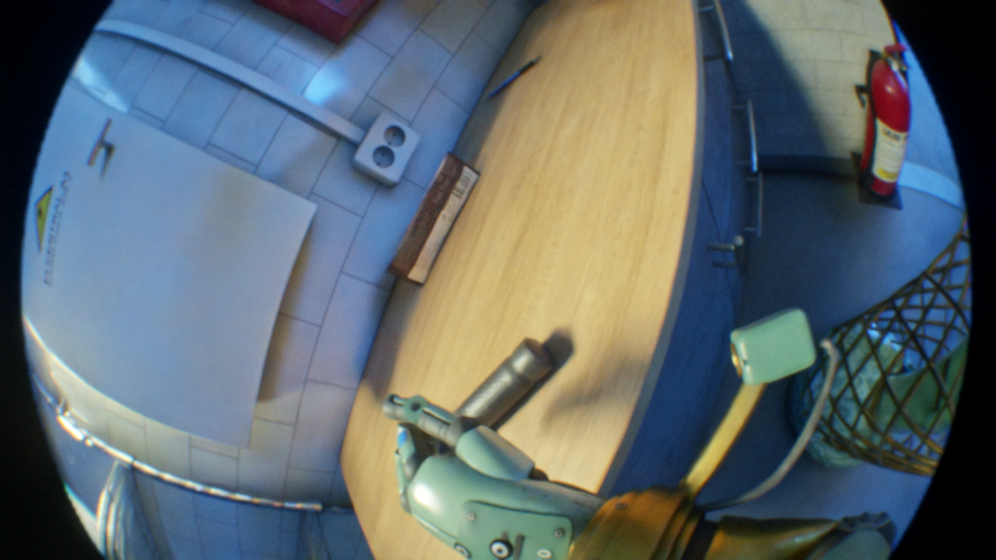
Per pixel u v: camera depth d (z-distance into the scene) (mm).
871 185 334
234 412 254
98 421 138
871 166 299
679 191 176
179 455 266
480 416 206
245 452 355
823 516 299
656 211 186
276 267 280
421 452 114
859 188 398
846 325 327
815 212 605
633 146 219
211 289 232
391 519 285
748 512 500
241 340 259
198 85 235
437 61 484
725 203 350
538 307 240
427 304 387
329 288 441
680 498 61
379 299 499
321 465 451
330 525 461
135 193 150
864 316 241
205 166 206
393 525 278
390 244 498
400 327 428
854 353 347
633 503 67
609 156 236
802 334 54
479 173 407
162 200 177
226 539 299
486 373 258
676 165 183
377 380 433
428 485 96
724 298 419
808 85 380
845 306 476
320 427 448
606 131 248
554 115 323
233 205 237
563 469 171
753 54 429
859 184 398
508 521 78
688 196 171
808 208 628
